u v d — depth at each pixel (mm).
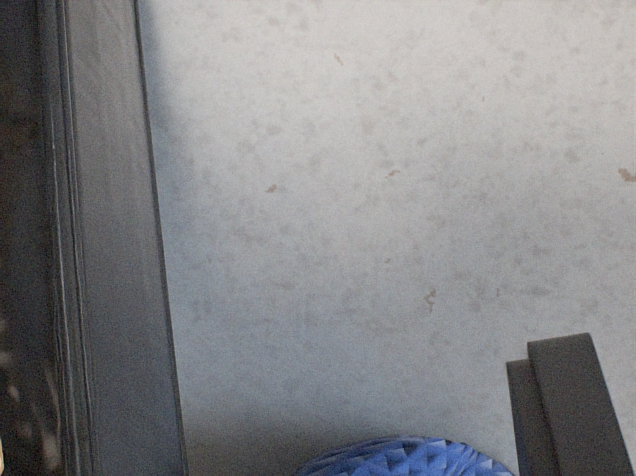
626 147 232
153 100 241
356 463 236
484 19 228
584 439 98
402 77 233
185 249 248
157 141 243
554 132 233
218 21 235
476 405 250
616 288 239
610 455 96
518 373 108
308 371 252
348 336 249
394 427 253
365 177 240
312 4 232
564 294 241
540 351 107
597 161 233
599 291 240
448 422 251
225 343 253
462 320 245
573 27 227
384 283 245
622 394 245
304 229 244
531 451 100
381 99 235
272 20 233
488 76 231
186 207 246
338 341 250
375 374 250
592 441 98
